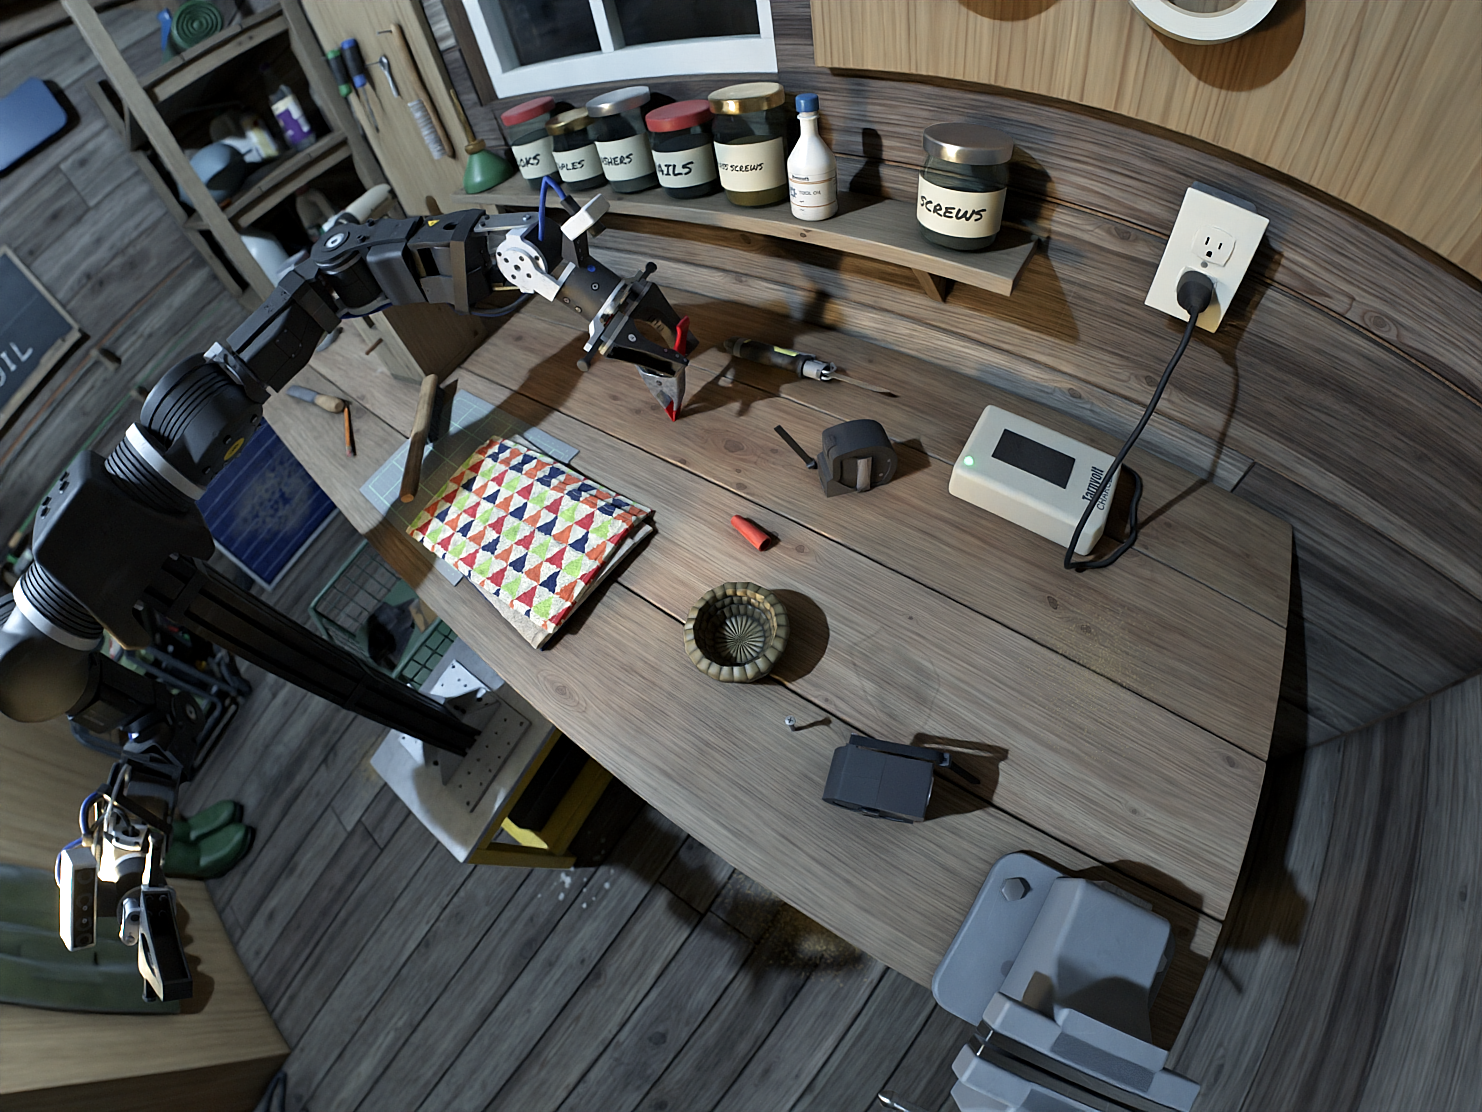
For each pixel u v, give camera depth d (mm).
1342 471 385
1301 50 179
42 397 924
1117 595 458
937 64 353
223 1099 683
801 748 430
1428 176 169
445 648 1231
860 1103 841
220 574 453
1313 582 493
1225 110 247
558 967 1058
